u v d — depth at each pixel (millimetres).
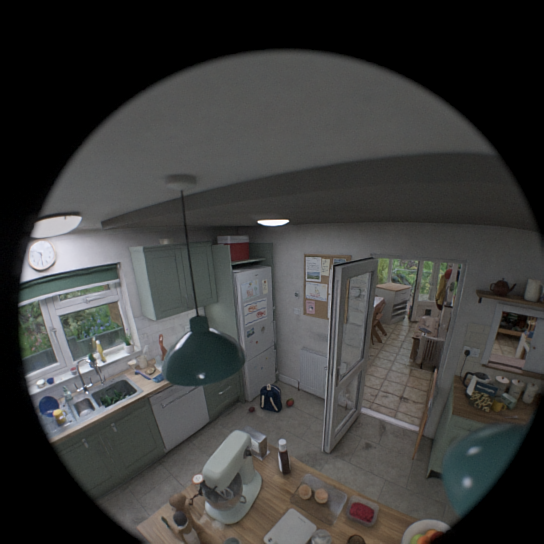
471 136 307
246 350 2964
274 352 3494
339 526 1027
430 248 2049
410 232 2109
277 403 3016
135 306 2402
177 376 699
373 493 1986
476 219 1261
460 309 2038
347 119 313
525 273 1641
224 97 247
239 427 2830
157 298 2280
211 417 2913
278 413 3057
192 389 2439
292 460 1416
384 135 364
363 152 459
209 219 1490
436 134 333
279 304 3308
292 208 1004
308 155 487
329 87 231
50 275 1741
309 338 3169
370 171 510
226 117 301
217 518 1047
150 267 2163
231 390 3052
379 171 499
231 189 765
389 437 2607
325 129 352
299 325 3205
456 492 338
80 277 1979
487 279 1841
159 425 2229
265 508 1129
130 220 1269
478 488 306
